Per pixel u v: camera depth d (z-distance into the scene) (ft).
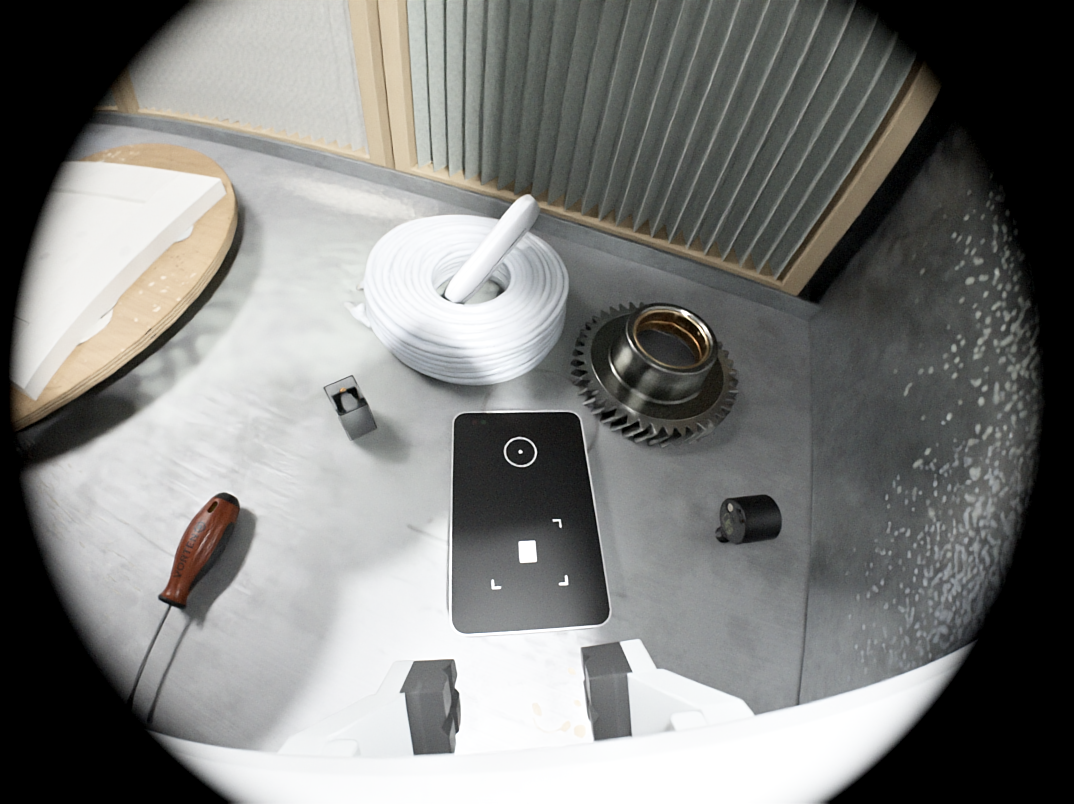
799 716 0.183
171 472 0.976
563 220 1.537
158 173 1.306
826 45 0.950
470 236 1.274
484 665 0.840
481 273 1.113
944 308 0.833
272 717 0.741
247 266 1.367
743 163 1.267
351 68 1.433
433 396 1.171
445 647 0.851
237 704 0.742
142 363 1.129
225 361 1.162
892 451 0.868
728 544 1.027
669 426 1.110
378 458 1.059
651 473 1.111
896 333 0.982
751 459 1.163
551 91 1.285
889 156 1.036
